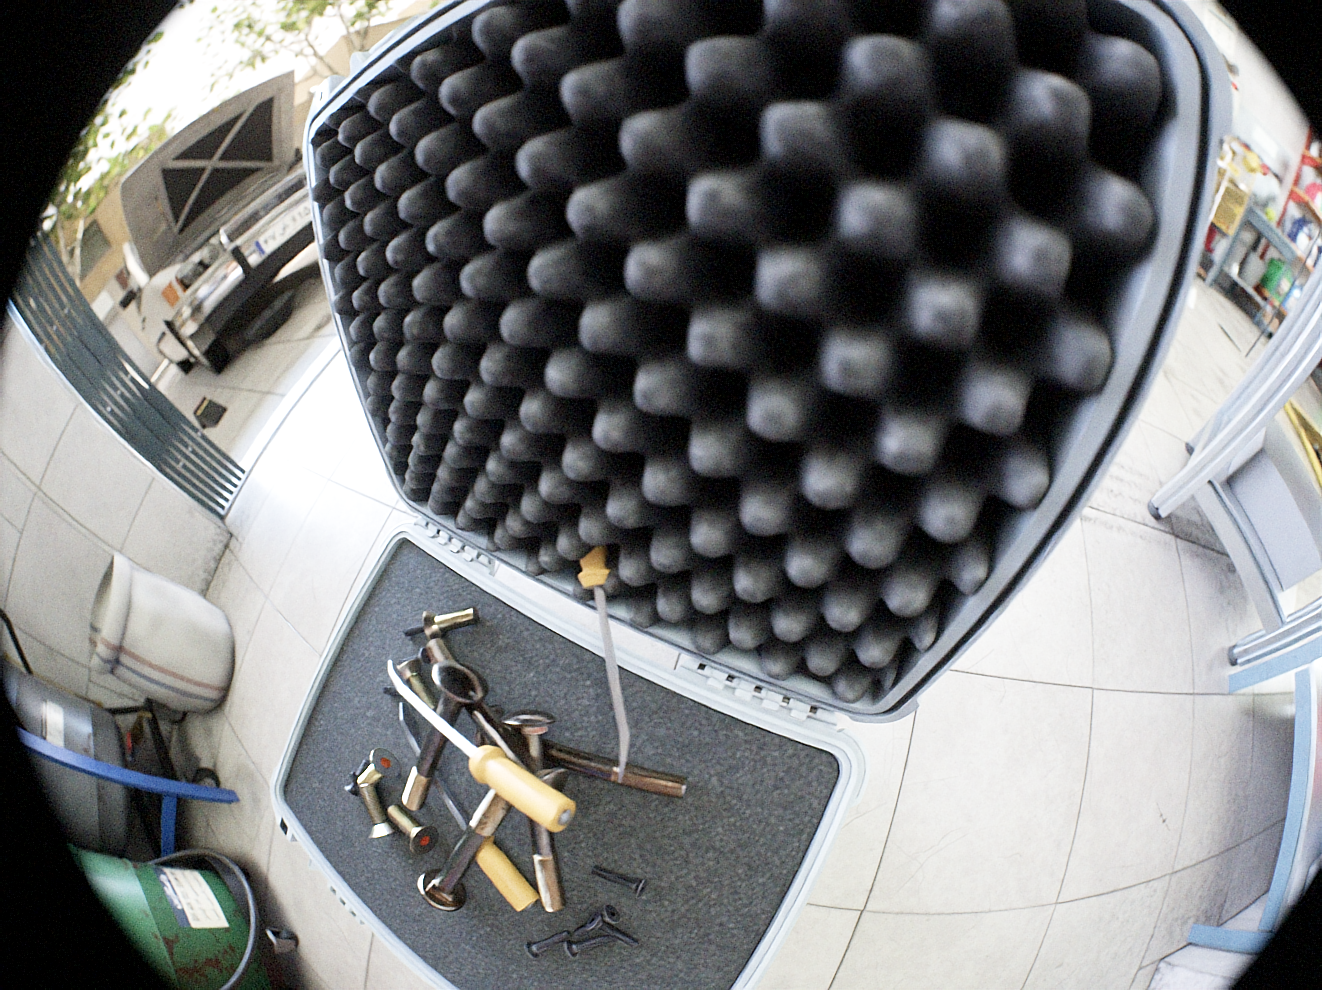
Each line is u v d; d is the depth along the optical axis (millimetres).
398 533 376
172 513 439
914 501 155
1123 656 356
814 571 179
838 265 116
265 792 329
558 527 294
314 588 530
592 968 172
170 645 292
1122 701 326
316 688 289
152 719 253
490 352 192
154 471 409
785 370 150
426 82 101
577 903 204
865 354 117
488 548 322
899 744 370
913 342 122
